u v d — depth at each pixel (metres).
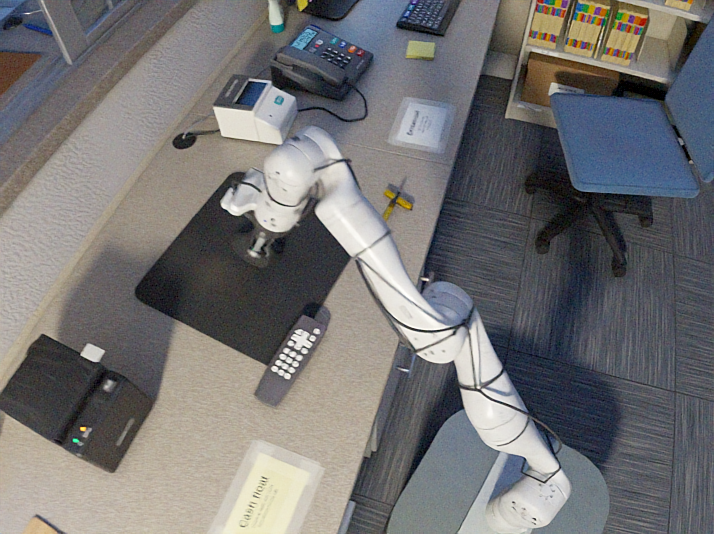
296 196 0.695
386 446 1.525
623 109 1.691
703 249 1.910
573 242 1.939
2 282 0.840
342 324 0.935
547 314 1.766
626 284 1.827
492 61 2.469
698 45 1.485
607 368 1.645
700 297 1.787
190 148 1.207
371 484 1.462
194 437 0.821
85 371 0.744
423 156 1.173
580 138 1.594
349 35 1.466
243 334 0.922
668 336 1.702
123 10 0.999
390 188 1.119
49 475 0.779
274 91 1.200
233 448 0.811
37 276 0.923
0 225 0.808
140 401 0.796
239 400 0.857
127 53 0.941
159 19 1.005
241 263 1.010
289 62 1.260
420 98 1.293
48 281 0.956
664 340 1.694
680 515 1.365
